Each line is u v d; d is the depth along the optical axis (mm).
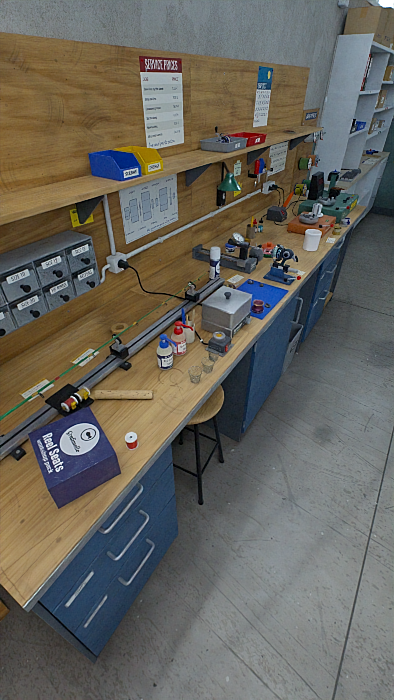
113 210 1347
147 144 1376
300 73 2350
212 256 1588
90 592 938
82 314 1401
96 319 1394
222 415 1925
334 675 1205
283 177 2756
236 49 1685
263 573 1454
